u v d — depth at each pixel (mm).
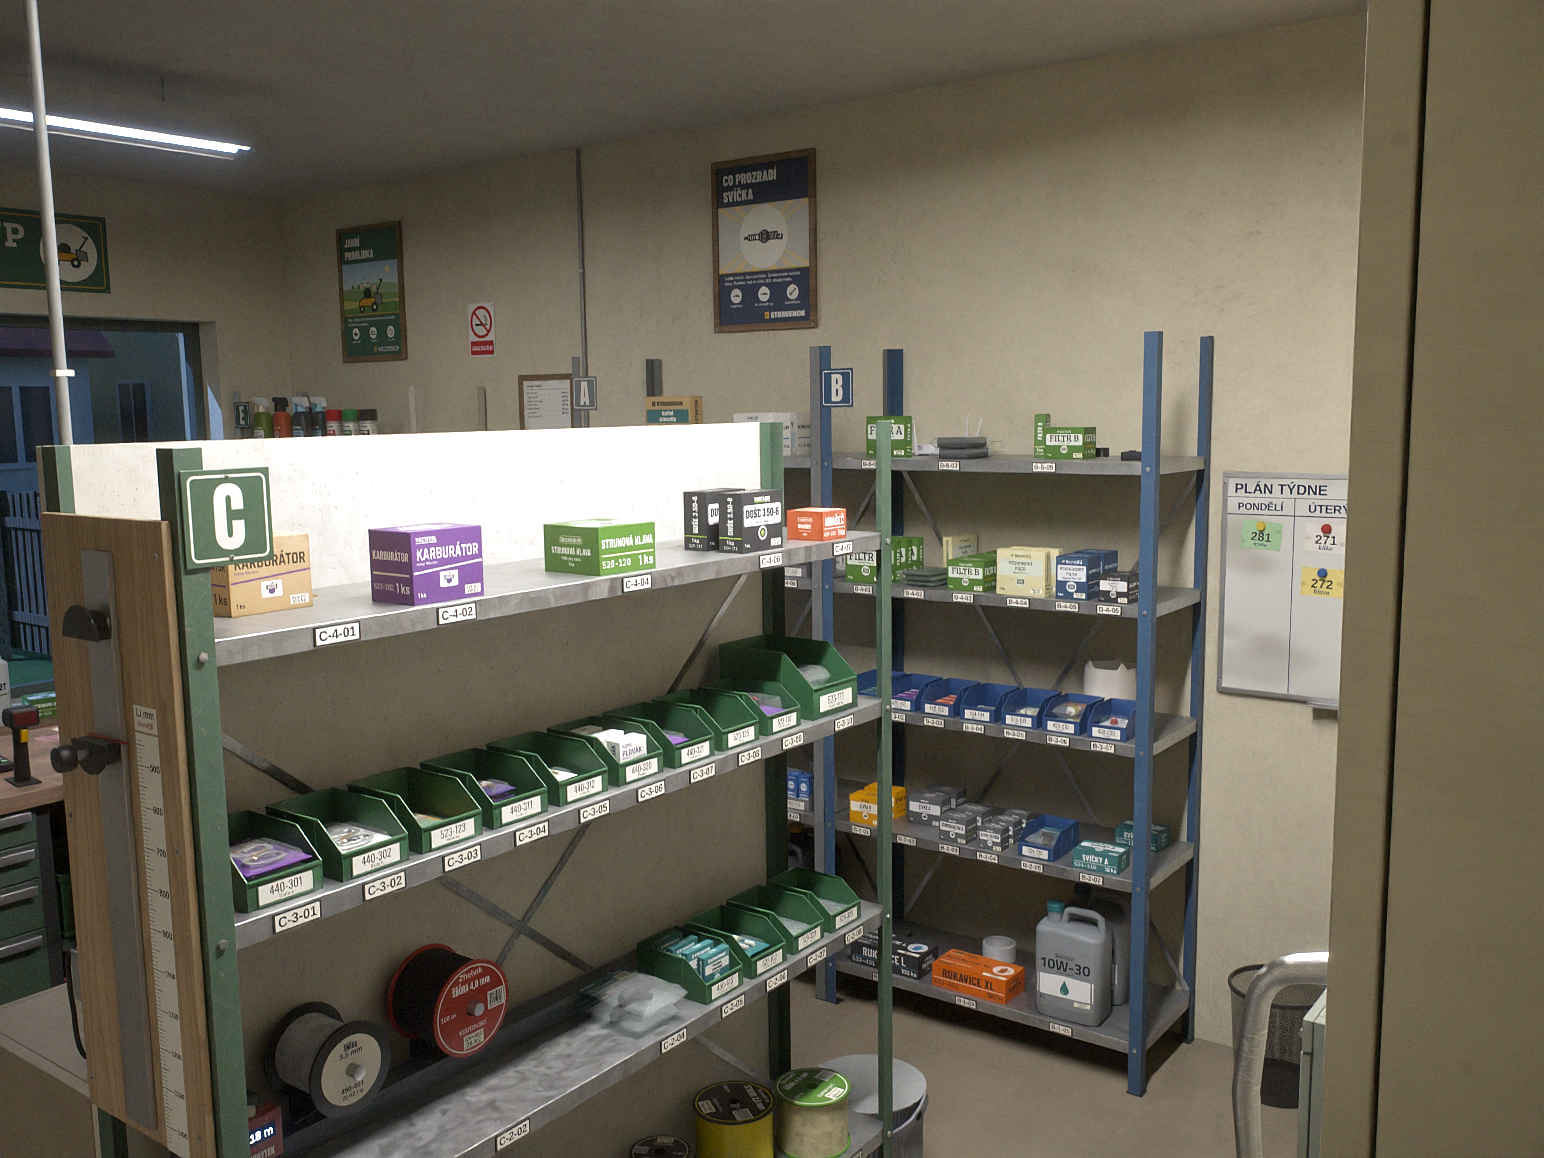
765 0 3148
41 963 3329
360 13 3205
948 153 4017
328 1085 1885
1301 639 3552
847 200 4245
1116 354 3779
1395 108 453
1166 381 3703
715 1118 2649
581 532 2085
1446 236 447
